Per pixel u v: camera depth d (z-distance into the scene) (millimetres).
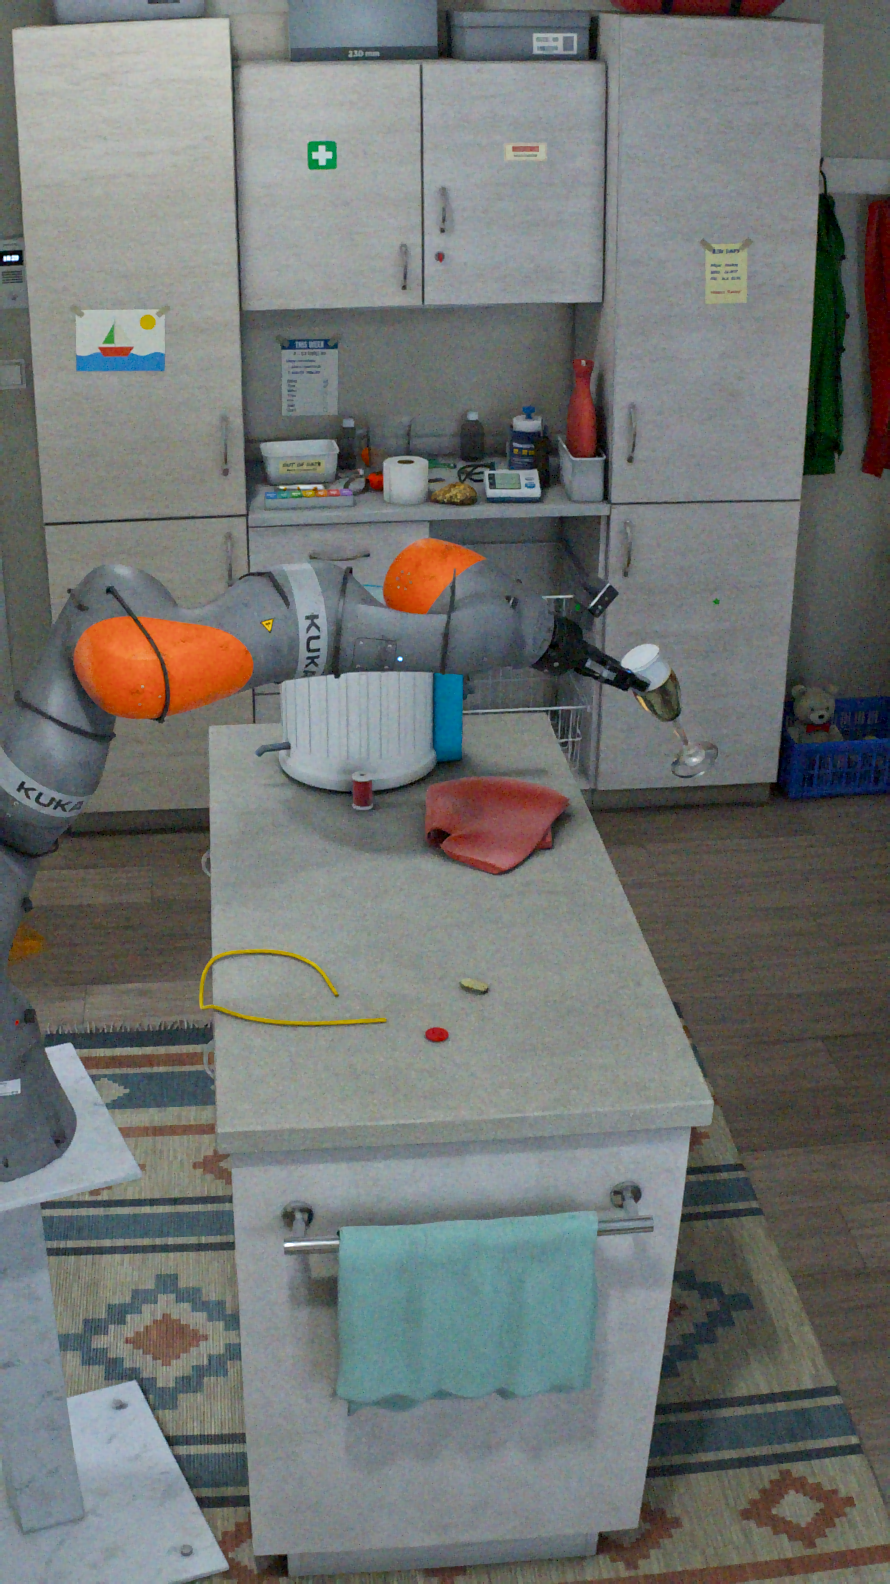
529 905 2616
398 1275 2175
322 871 2730
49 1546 2616
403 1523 2484
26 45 3971
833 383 4760
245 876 2722
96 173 4107
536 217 4330
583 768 4928
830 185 4668
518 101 4206
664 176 4158
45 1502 2627
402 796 2957
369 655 2071
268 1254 2250
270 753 3126
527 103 4209
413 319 4803
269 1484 2435
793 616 5220
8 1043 2243
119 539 4492
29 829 2114
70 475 4416
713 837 4755
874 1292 3099
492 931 2551
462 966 2467
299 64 4174
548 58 4249
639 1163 2215
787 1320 3043
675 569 4585
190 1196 3442
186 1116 3683
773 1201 3360
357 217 4315
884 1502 2635
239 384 4338
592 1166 2213
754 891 4480
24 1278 2438
